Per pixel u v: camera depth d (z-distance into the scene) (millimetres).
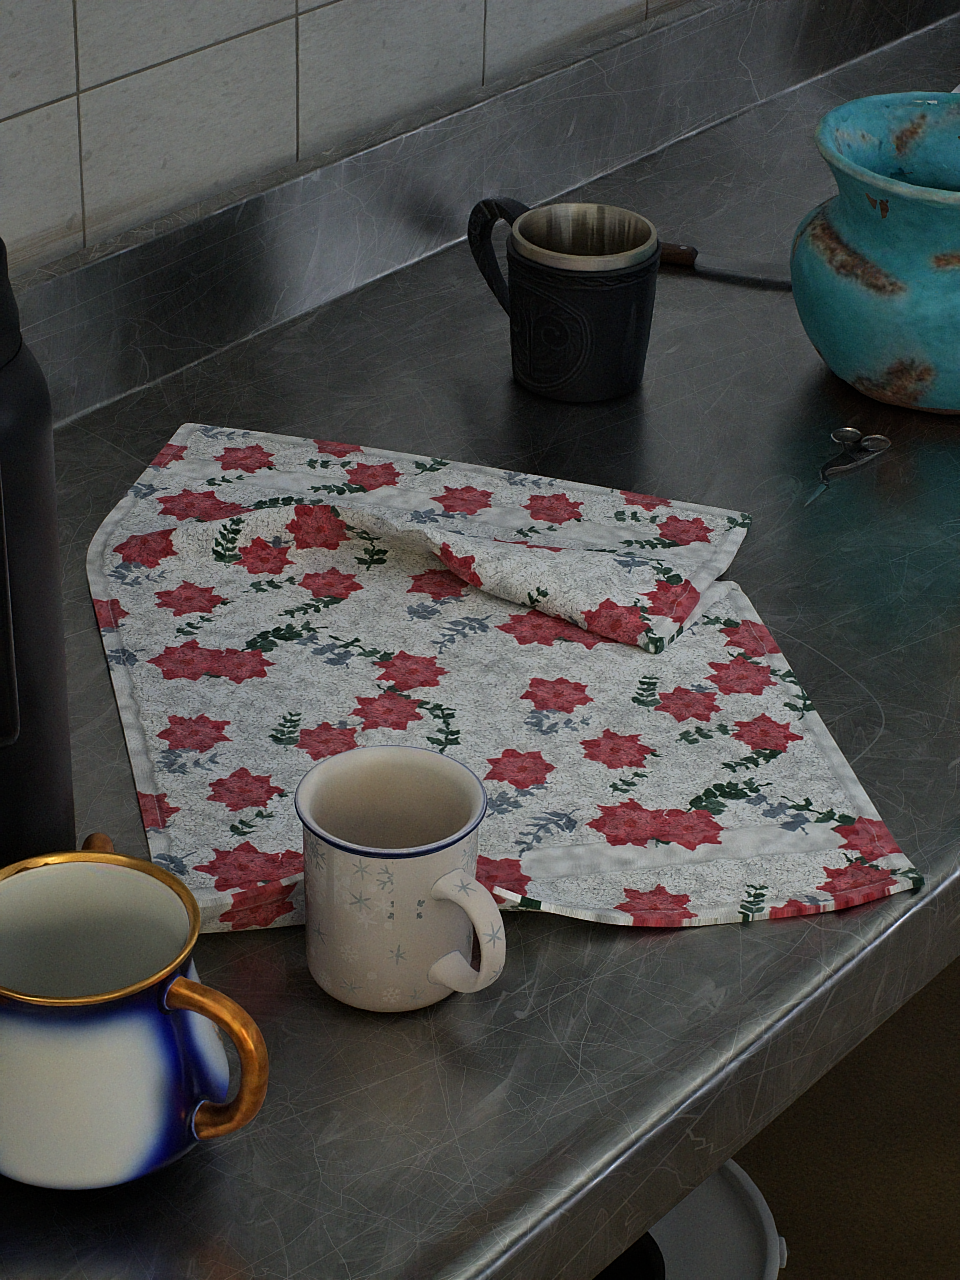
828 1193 2537
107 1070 1146
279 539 1647
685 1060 1272
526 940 1353
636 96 2173
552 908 1347
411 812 1326
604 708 1521
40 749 1313
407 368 1879
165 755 1473
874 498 1740
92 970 1249
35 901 1209
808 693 1547
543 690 1535
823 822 1436
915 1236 2492
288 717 1507
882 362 1797
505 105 2046
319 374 1868
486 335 1925
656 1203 1257
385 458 1760
